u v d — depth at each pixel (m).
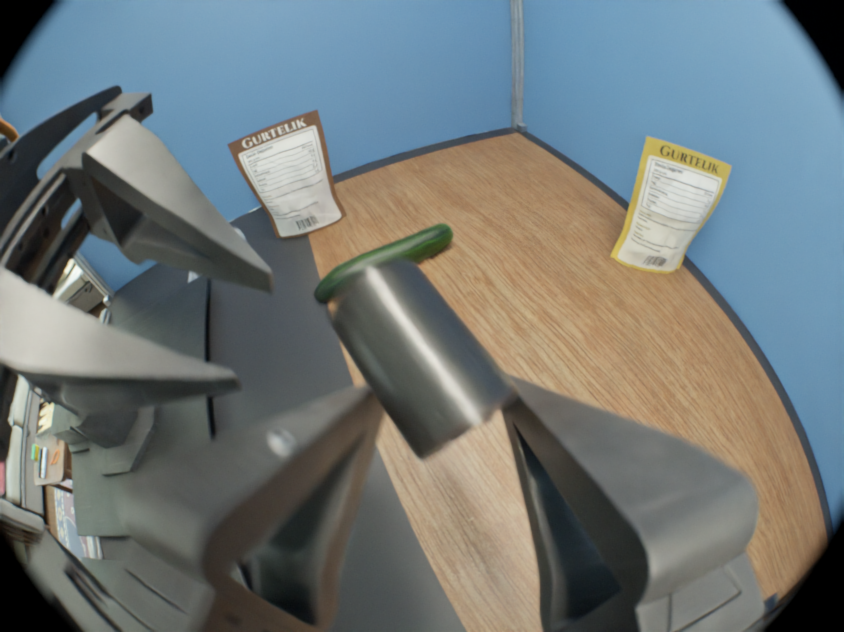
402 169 0.580
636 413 0.272
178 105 0.353
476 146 0.611
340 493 0.066
